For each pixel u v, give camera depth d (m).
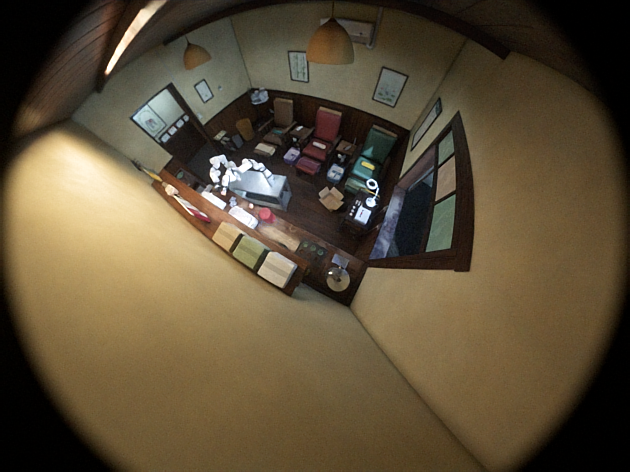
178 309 0.217
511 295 0.184
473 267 0.344
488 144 0.397
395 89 1.634
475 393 0.128
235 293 0.456
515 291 0.178
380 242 1.551
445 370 0.238
